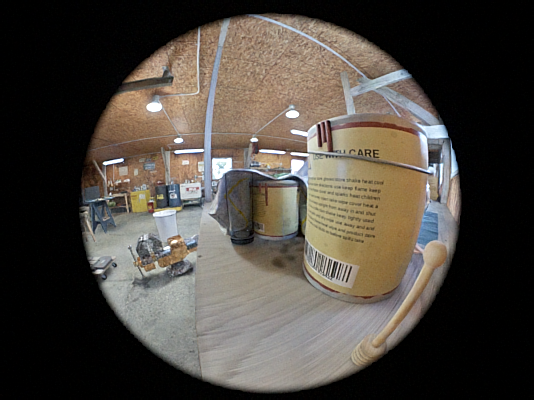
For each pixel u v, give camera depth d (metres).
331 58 0.897
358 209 0.104
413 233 0.086
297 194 0.299
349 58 0.822
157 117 1.907
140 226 2.779
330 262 0.130
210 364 0.053
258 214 0.298
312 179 0.154
